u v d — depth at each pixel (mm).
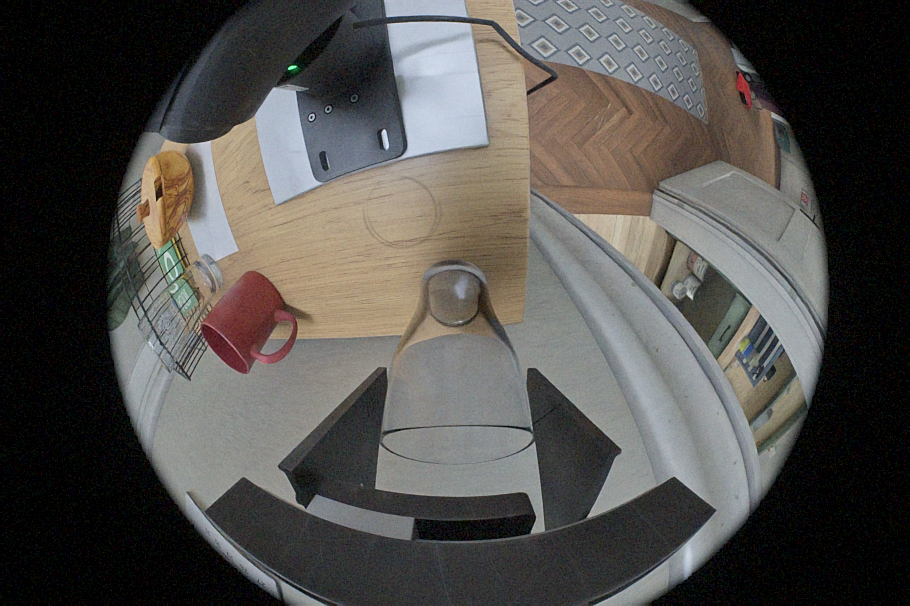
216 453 101
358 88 98
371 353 266
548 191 1010
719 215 550
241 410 173
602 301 259
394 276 212
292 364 249
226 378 211
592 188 995
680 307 1313
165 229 66
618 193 1002
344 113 107
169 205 62
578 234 461
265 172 134
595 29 435
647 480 103
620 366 193
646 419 139
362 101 104
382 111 111
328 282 211
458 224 186
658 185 964
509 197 174
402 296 227
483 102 120
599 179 968
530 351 250
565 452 58
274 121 101
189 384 171
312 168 126
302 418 185
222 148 101
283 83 50
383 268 206
